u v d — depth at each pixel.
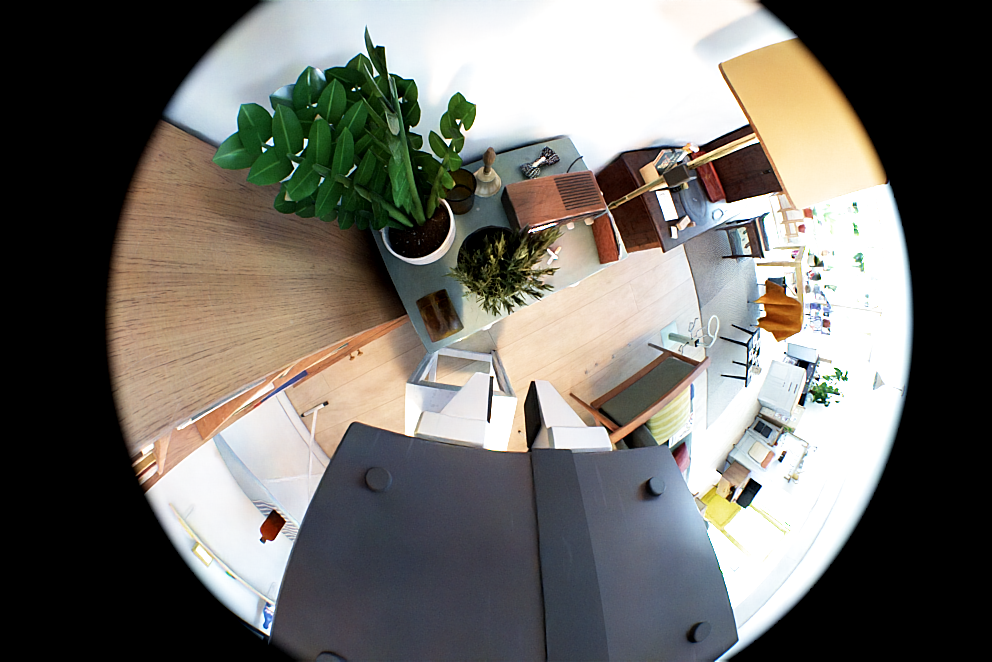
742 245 1.439
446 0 0.069
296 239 0.236
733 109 0.356
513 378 1.458
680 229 0.862
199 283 0.066
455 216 0.526
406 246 0.421
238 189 0.111
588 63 0.236
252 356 0.119
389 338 1.304
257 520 0.381
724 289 1.719
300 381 0.849
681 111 0.441
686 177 0.401
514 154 0.524
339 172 0.186
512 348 1.431
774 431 1.863
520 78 0.262
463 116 0.200
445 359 1.375
